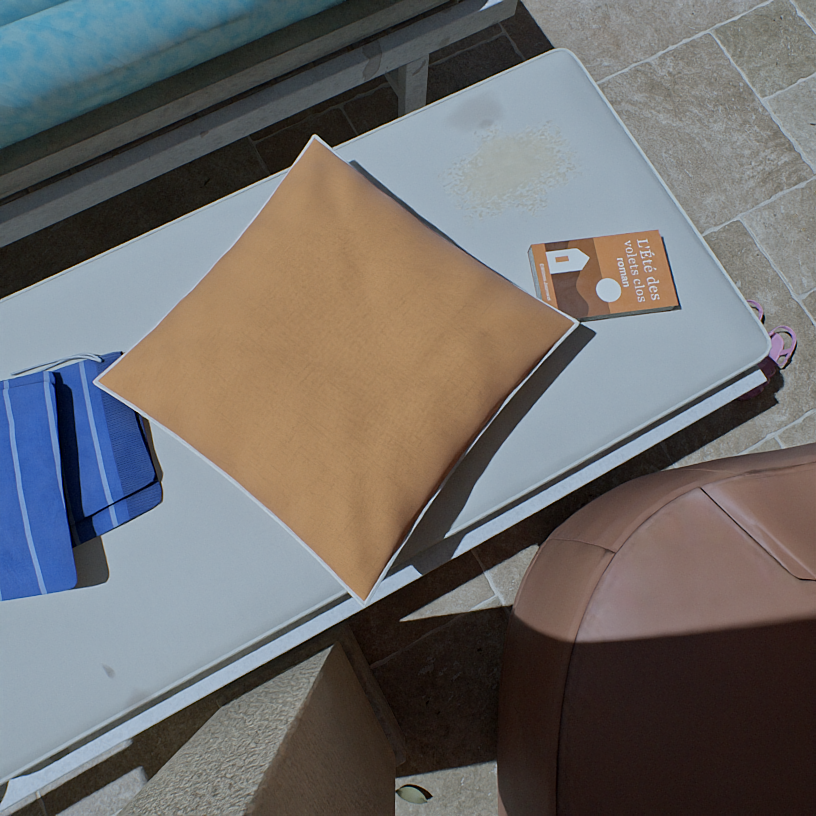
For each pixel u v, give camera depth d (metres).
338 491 0.624
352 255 0.672
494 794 0.982
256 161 1.223
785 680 0.627
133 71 0.777
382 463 0.625
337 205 0.693
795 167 1.247
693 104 1.275
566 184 0.828
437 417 0.642
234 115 0.903
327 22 0.885
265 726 0.579
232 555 0.709
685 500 0.729
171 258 0.793
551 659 0.722
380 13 0.897
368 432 0.631
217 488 0.727
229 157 1.223
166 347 0.670
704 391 0.778
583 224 0.814
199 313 0.670
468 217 0.810
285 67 0.901
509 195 0.817
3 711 0.667
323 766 0.545
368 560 0.639
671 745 0.624
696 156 1.248
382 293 0.663
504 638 1.035
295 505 0.640
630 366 0.771
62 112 0.780
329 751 0.586
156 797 0.532
